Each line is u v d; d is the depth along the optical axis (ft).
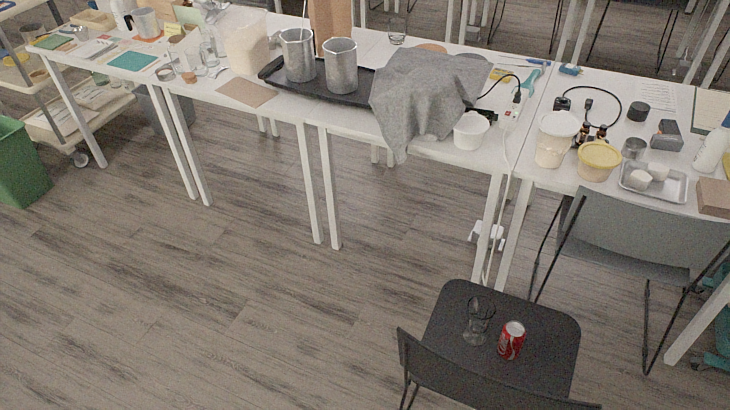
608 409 5.619
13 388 6.043
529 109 5.749
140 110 10.504
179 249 7.599
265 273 7.204
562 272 7.039
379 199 8.260
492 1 14.020
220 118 10.175
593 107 5.735
